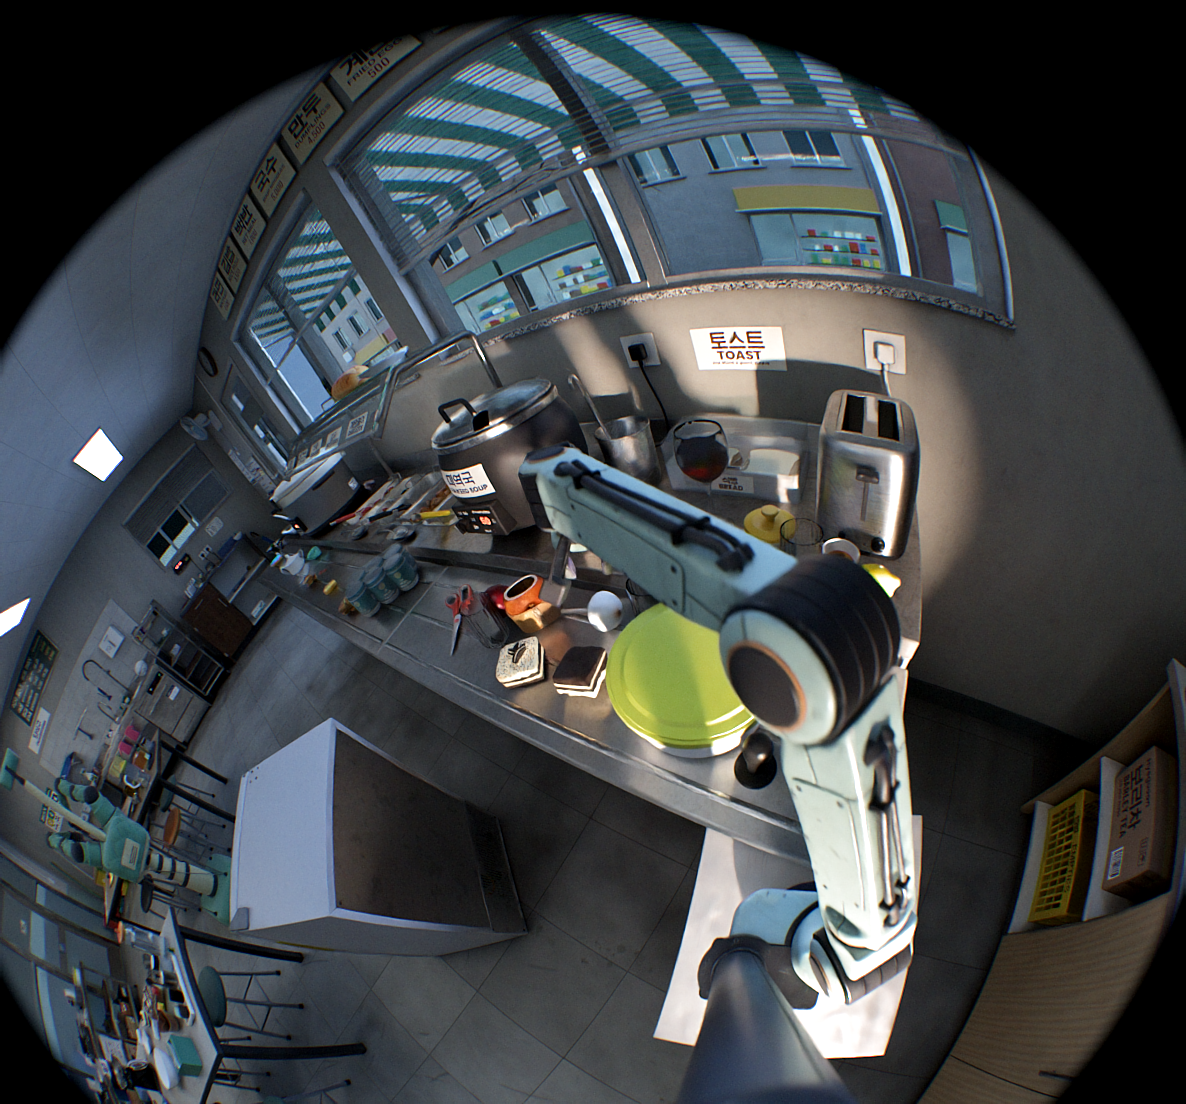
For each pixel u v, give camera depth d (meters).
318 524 1.664
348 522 1.524
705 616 0.184
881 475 0.413
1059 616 0.508
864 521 0.485
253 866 0.682
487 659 0.787
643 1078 0.770
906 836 0.153
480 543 0.963
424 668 0.845
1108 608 0.339
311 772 0.782
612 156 0.329
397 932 0.744
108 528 2.143
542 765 1.580
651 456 0.796
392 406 1.384
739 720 0.443
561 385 0.982
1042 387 0.229
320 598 1.339
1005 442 0.392
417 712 2.015
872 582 0.127
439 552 1.051
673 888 1.140
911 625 0.446
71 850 0.706
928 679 1.045
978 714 0.956
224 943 0.993
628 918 1.129
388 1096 0.845
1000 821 0.748
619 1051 0.854
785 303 0.501
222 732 2.927
